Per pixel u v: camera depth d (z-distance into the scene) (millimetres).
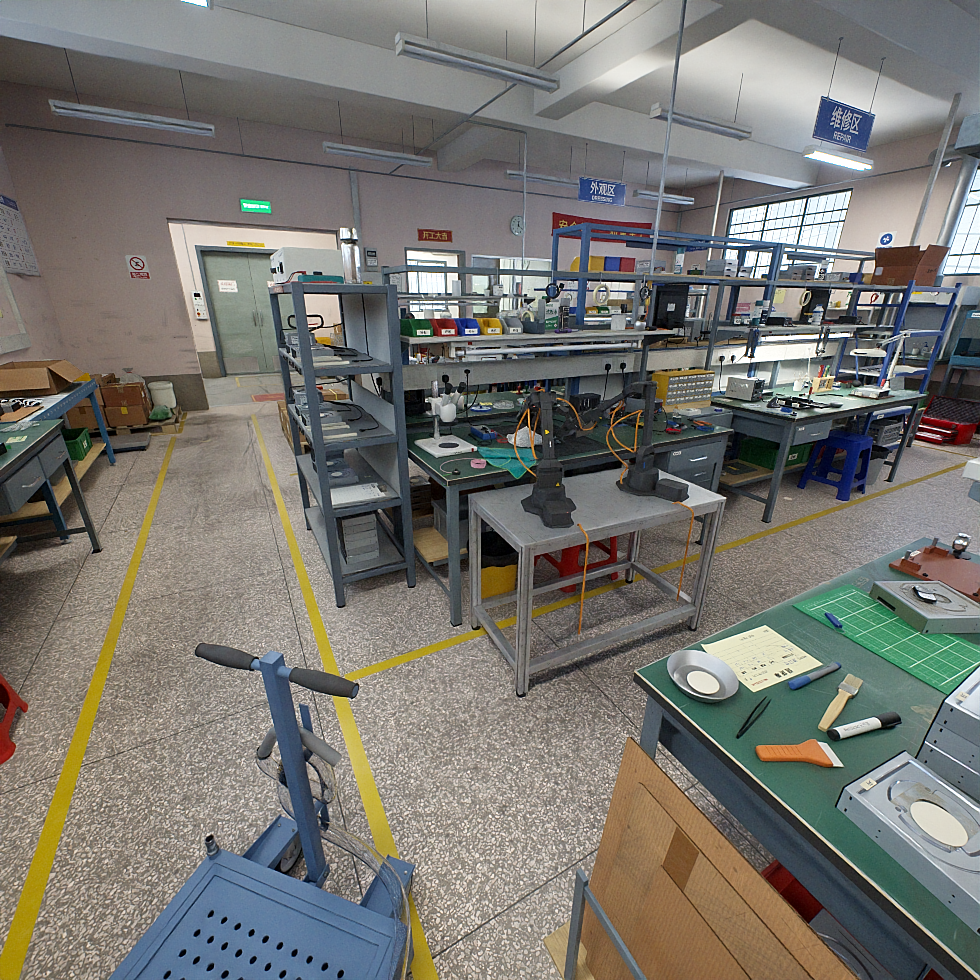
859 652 963
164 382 5950
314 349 2209
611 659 2013
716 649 967
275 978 927
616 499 1912
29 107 4794
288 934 991
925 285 3944
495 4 3387
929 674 904
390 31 3740
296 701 1789
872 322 6724
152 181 5414
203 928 999
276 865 1162
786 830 699
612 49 3764
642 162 7204
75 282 5389
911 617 1036
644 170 7643
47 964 1079
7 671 1919
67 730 1661
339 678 840
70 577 2564
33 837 1332
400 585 2520
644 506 1849
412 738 1642
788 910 668
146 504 3475
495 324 2427
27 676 1895
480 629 2187
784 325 3513
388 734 1657
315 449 2014
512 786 1483
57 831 1346
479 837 1342
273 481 3929
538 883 1237
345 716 1725
